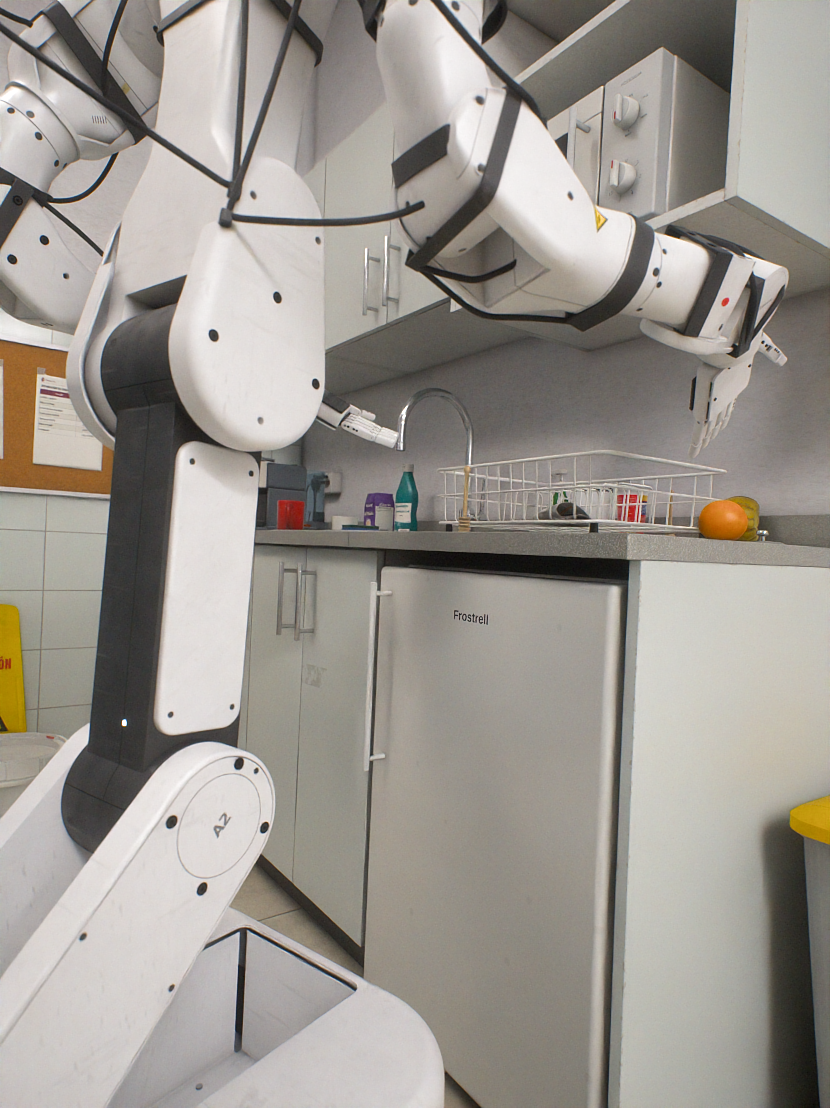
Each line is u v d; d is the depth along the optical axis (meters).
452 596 1.151
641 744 0.875
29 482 2.347
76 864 0.693
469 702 1.108
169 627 0.632
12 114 0.790
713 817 0.971
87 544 2.466
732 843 1.000
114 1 0.800
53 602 2.411
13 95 0.797
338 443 2.689
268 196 0.634
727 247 0.709
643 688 0.874
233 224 0.607
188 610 0.647
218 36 0.667
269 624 1.748
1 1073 0.499
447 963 1.135
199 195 0.651
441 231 0.588
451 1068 1.120
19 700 2.274
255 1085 0.647
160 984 0.595
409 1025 0.735
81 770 0.671
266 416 0.642
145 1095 0.816
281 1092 0.641
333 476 2.633
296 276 0.664
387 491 2.400
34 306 0.825
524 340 1.878
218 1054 0.895
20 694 2.278
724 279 0.688
